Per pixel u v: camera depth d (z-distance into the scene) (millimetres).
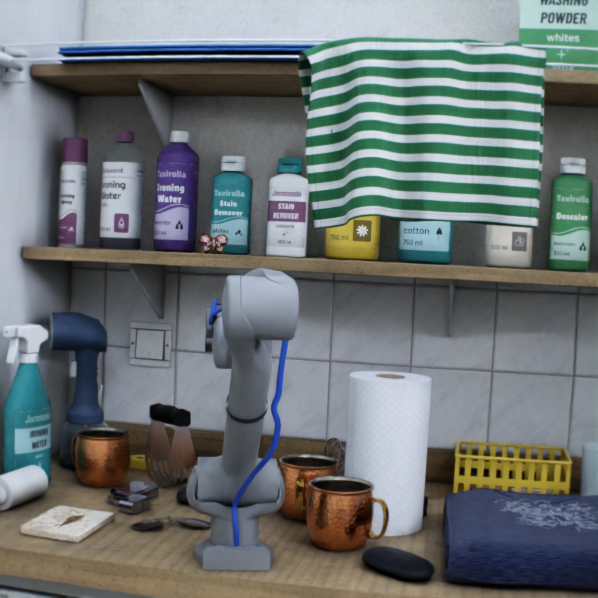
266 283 954
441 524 1434
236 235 1625
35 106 1620
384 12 1701
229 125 1762
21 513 1371
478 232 1693
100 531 1313
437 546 1321
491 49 1213
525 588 1151
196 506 1204
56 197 1737
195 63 1532
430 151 1213
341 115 1254
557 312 1672
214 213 1633
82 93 1767
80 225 1684
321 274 1743
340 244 1601
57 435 1798
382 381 1353
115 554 1217
